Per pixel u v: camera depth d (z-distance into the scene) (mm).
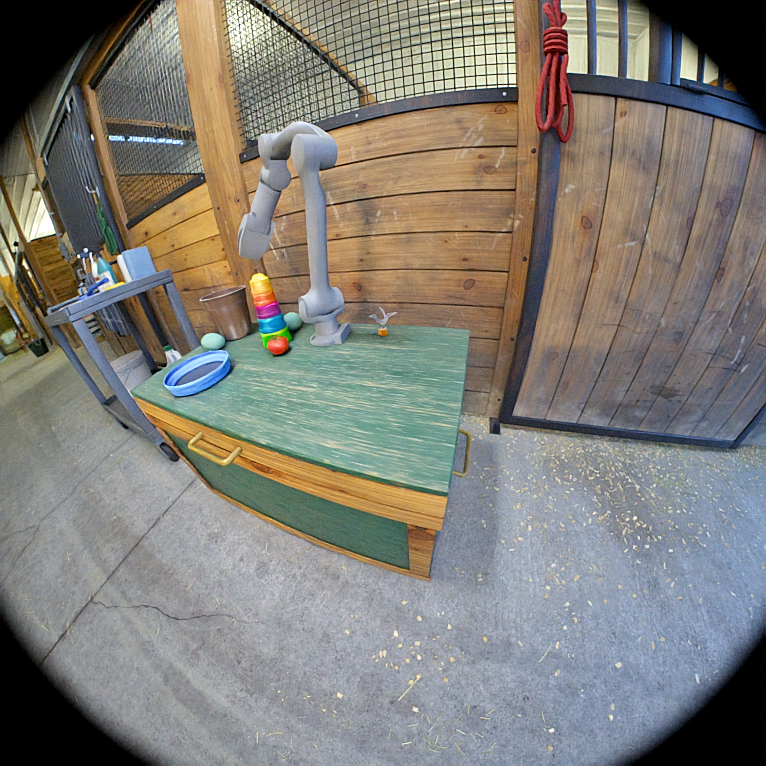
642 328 628
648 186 422
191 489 878
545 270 653
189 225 1037
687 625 325
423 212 747
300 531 673
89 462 980
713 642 262
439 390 445
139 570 574
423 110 557
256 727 295
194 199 940
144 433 867
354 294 1007
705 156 310
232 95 636
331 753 267
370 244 865
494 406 1078
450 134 581
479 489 828
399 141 631
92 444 1107
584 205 519
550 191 529
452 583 583
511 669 385
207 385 515
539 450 934
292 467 380
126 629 415
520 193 606
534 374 863
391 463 321
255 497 622
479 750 256
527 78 413
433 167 653
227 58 543
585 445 915
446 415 389
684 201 396
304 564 651
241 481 579
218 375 535
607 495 711
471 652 433
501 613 498
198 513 786
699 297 499
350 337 677
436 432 360
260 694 358
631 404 777
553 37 279
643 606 409
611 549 564
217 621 492
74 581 481
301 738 288
